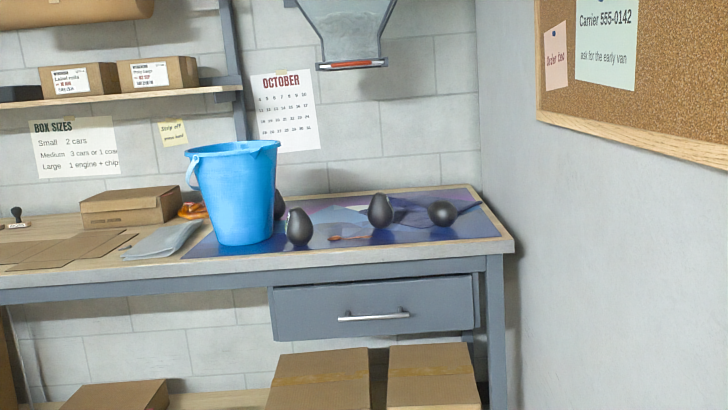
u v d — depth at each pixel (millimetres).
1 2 1567
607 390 881
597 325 905
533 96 1196
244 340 2115
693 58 547
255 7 1853
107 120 1939
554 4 973
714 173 543
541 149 1164
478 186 1976
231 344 2120
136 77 1650
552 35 980
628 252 761
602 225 850
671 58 589
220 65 1895
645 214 700
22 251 1499
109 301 2087
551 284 1164
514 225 1488
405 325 1344
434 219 1391
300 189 1986
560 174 1044
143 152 1963
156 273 1300
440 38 1868
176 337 2116
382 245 1303
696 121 550
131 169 1977
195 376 2151
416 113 1923
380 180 1975
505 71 1458
